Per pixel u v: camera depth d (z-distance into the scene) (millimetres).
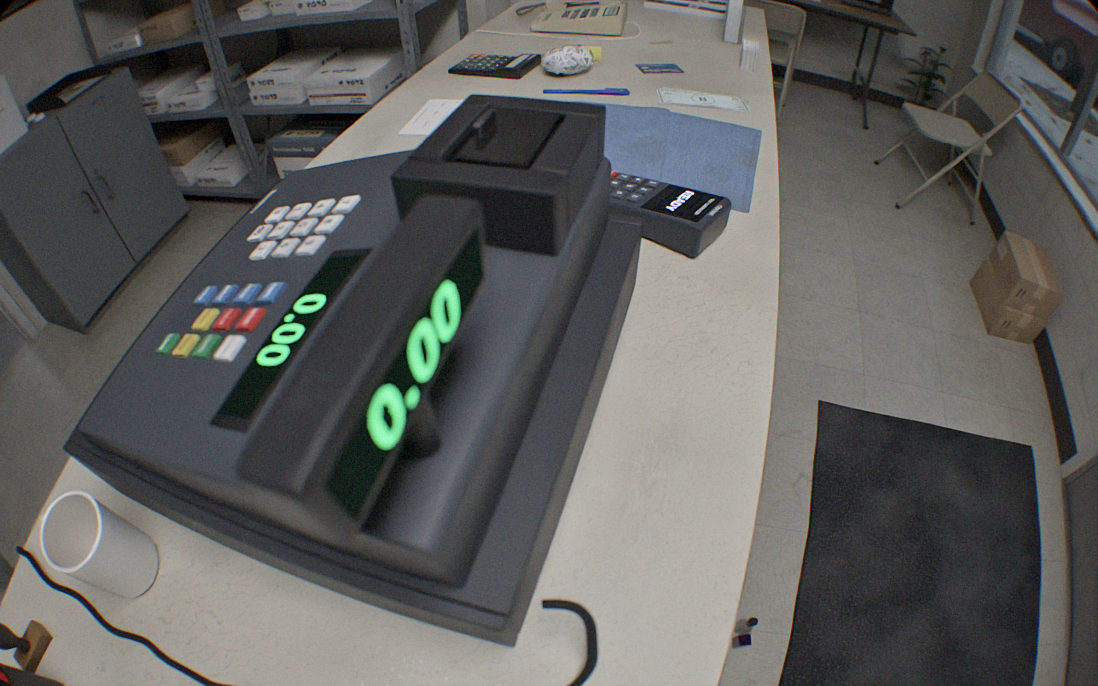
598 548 448
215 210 2328
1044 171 1718
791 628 1219
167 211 2099
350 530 201
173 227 2209
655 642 397
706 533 453
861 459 1505
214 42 1529
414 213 246
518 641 400
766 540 1377
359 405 190
